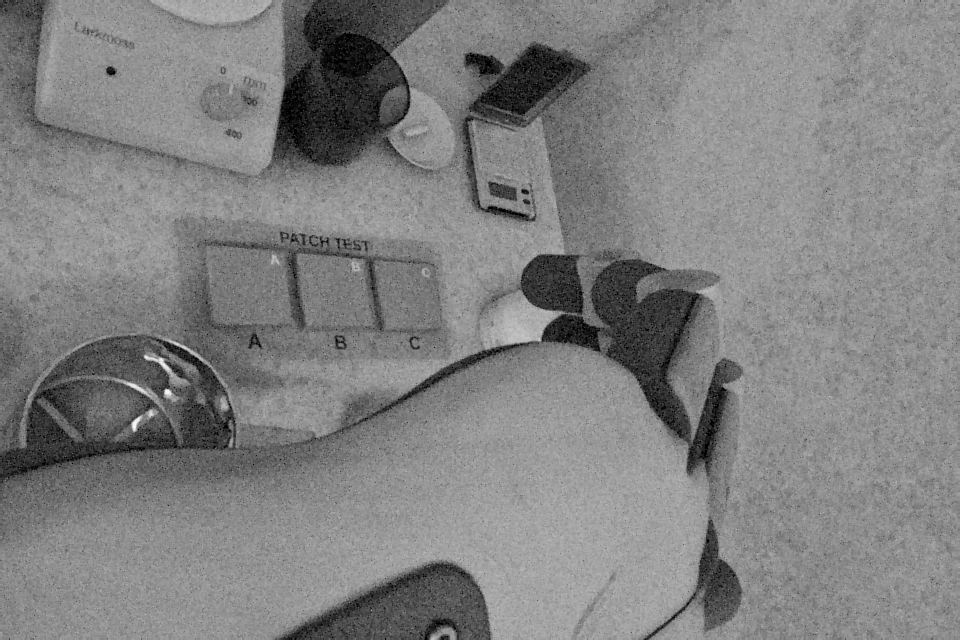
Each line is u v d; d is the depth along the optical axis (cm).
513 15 85.6
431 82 74.0
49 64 47.2
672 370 9.3
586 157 104.0
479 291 69.8
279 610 6.0
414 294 63.0
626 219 98.0
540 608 7.2
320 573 6.2
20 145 48.4
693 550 8.7
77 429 45.7
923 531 69.3
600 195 101.6
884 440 72.4
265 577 6.0
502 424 7.4
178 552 5.8
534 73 72.4
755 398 82.7
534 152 80.8
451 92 75.4
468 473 7.1
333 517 6.5
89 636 5.4
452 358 65.5
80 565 5.5
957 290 68.6
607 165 101.1
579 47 100.6
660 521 8.0
